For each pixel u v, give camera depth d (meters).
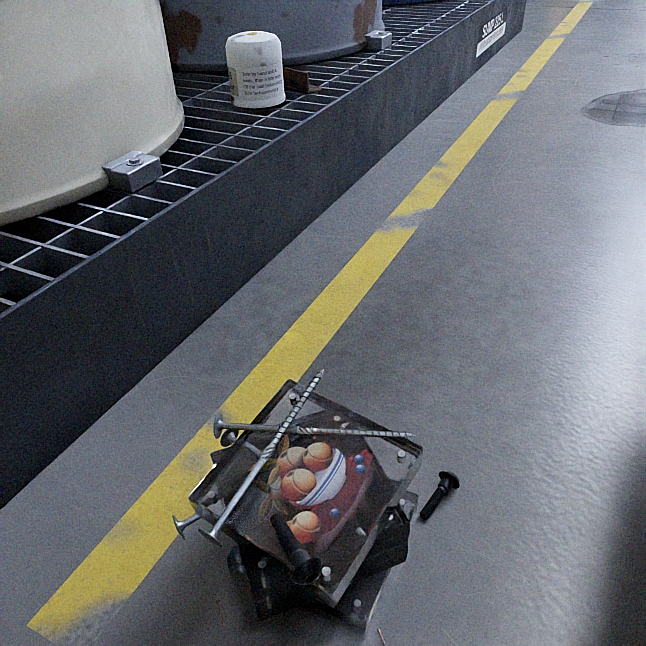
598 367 0.580
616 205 0.861
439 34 1.150
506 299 0.678
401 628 0.383
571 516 0.446
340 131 0.853
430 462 0.492
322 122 0.796
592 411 0.533
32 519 0.460
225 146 0.694
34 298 0.445
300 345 0.621
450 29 1.198
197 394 0.568
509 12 1.641
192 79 0.980
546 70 1.471
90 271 0.489
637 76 1.402
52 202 0.559
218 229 0.640
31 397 0.467
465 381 0.570
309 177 0.802
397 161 1.024
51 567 0.426
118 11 0.567
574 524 0.441
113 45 0.569
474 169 0.985
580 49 1.637
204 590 0.409
